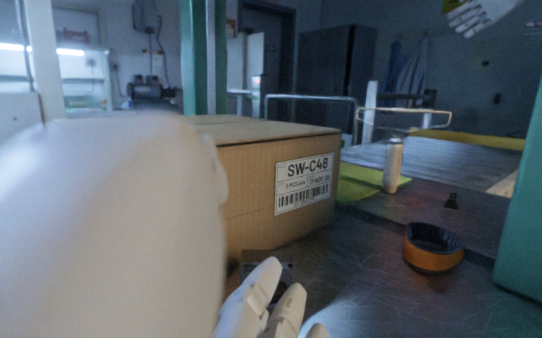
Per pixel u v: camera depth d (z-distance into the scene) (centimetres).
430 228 36.9
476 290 28.4
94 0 259.8
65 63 255.6
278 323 11.8
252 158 29.8
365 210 47.2
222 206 28.7
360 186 57.9
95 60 268.5
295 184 34.5
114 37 275.4
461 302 26.7
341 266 31.8
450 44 319.8
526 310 25.9
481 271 31.5
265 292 12.3
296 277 29.7
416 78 325.8
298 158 34.1
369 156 88.1
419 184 61.5
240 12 353.5
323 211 39.4
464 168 76.3
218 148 27.2
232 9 347.2
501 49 287.6
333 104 391.7
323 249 35.1
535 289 26.7
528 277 27.0
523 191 26.5
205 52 72.1
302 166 34.6
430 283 29.3
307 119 430.7
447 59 323.9
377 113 394.9
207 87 74.4
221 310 10.9
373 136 403.7
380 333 23.0
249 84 234.7
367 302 26.4
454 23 68.6
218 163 6.5
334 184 39.7
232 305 10.6
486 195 55.7
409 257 32.2
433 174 73.8
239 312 10.1
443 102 332.4
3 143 52.6
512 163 86.2
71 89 255.7
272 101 441.0
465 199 53.2
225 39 74.9
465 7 69.7
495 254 34.9
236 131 33.7
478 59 302.4
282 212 34.1
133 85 267.6
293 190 34.5
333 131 37.3
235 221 30.1
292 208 35.1
